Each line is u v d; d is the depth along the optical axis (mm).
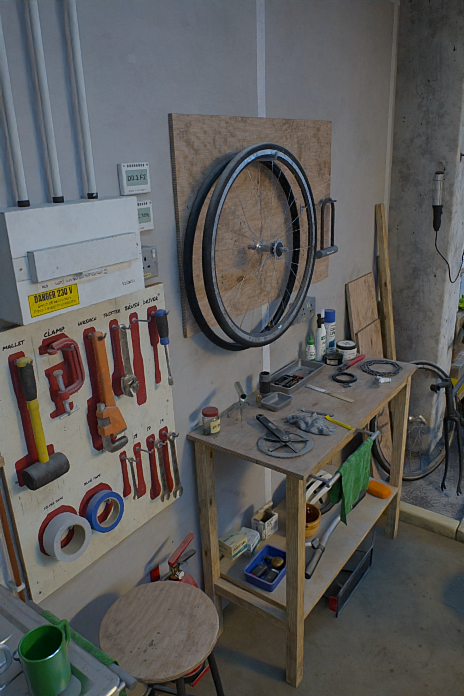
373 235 2802
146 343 1542
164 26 1411
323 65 2100
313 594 1889
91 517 1422
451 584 2286
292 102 1968
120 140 1363
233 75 1673
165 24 1413
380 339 2888
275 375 2166
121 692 1131
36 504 1325
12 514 1276
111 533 1562
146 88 1400
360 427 1924
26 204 1138
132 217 1313
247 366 2036
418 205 2815
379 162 2703
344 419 1856
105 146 1328
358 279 2698
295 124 1981
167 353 1553
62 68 1194
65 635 1006
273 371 2203
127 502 1595
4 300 1139
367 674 1906
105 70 1287
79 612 1540
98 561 1567
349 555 2070
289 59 1904
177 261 1617
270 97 1852
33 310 1134
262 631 2102
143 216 1451
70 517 1360
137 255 1317
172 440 1653
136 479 1609
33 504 1317
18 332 1202
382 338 3066
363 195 2615
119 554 1637
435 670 1907
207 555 1949
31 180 1183
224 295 1812
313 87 2068
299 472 1561
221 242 1748
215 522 1917
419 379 2951
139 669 1282
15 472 1259
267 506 2169
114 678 954
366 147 2548
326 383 2147
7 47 1085
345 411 1912
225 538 2010
